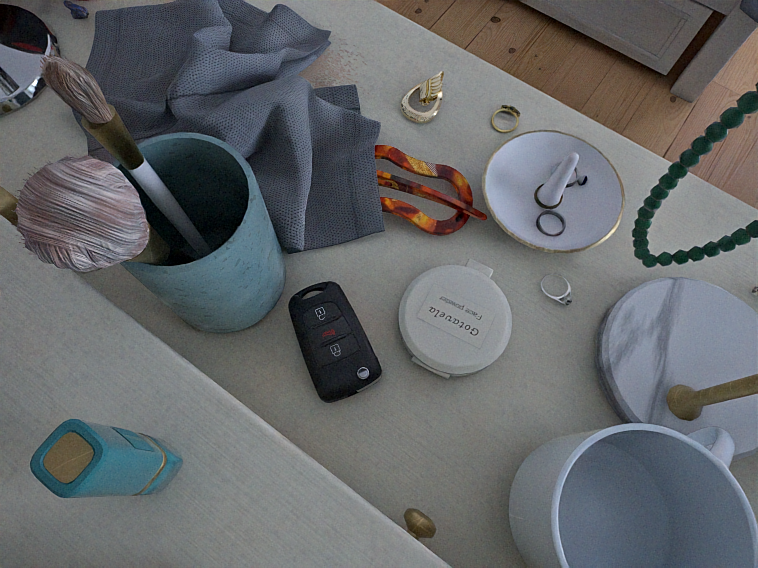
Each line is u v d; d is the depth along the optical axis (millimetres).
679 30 1247
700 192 384
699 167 1298
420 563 216
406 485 306
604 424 321
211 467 228
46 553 214
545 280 355
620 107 1361
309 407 321
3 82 389
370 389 326
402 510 301
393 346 336
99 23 425
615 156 394
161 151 272
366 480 307
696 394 293
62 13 434
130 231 184
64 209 170
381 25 437
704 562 252
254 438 233
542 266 359
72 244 173
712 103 1372
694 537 265
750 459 315
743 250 367
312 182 373
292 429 316
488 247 364
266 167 363
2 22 407
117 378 241
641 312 330
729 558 236
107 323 251
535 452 300
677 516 281
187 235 308
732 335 326
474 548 295
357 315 344
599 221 361
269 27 411
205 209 333
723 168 1298
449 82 416
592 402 326
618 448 302
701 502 258
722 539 244
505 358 335
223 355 332
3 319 250
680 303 333
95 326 250
